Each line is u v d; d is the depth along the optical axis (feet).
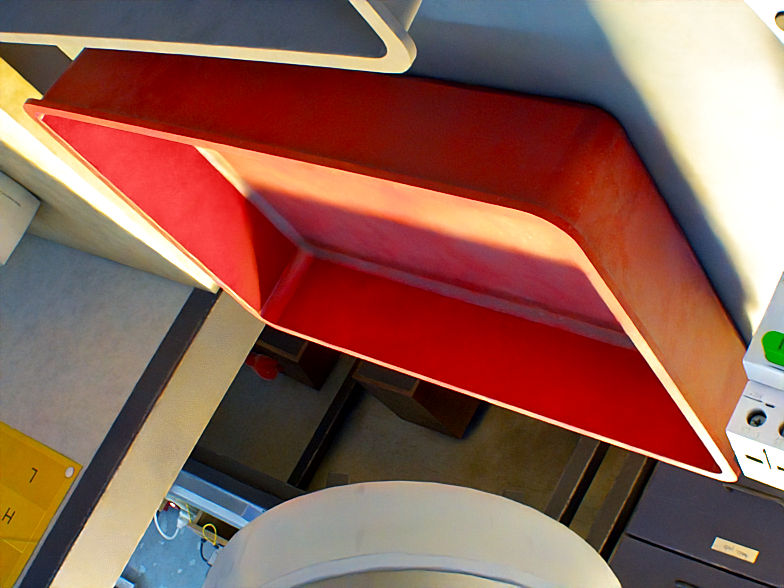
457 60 1.767
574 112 1.673
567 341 2.468
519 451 10.380
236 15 1.600
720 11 1.346
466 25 1.664
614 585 0.701
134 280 3.443
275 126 1.931
